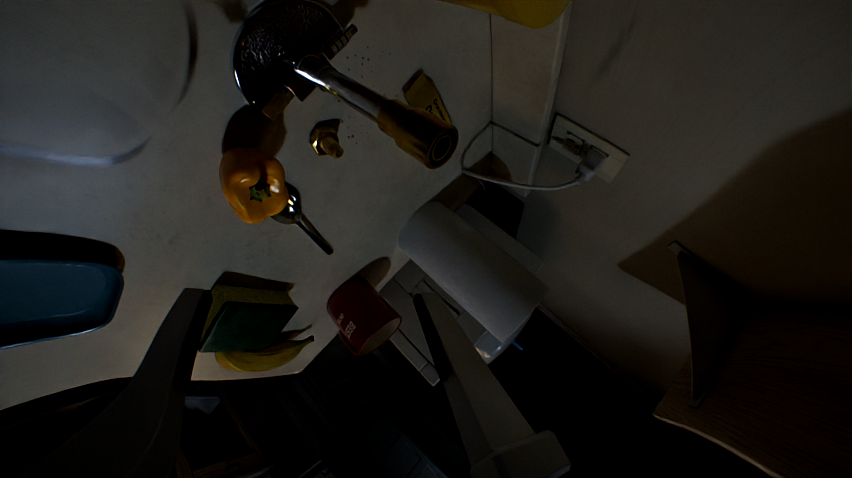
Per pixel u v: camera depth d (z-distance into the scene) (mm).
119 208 125
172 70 112
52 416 720
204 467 883
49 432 733
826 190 152
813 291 201
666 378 703
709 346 282
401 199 385
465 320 528
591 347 1111
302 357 463
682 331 474
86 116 90
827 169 146
